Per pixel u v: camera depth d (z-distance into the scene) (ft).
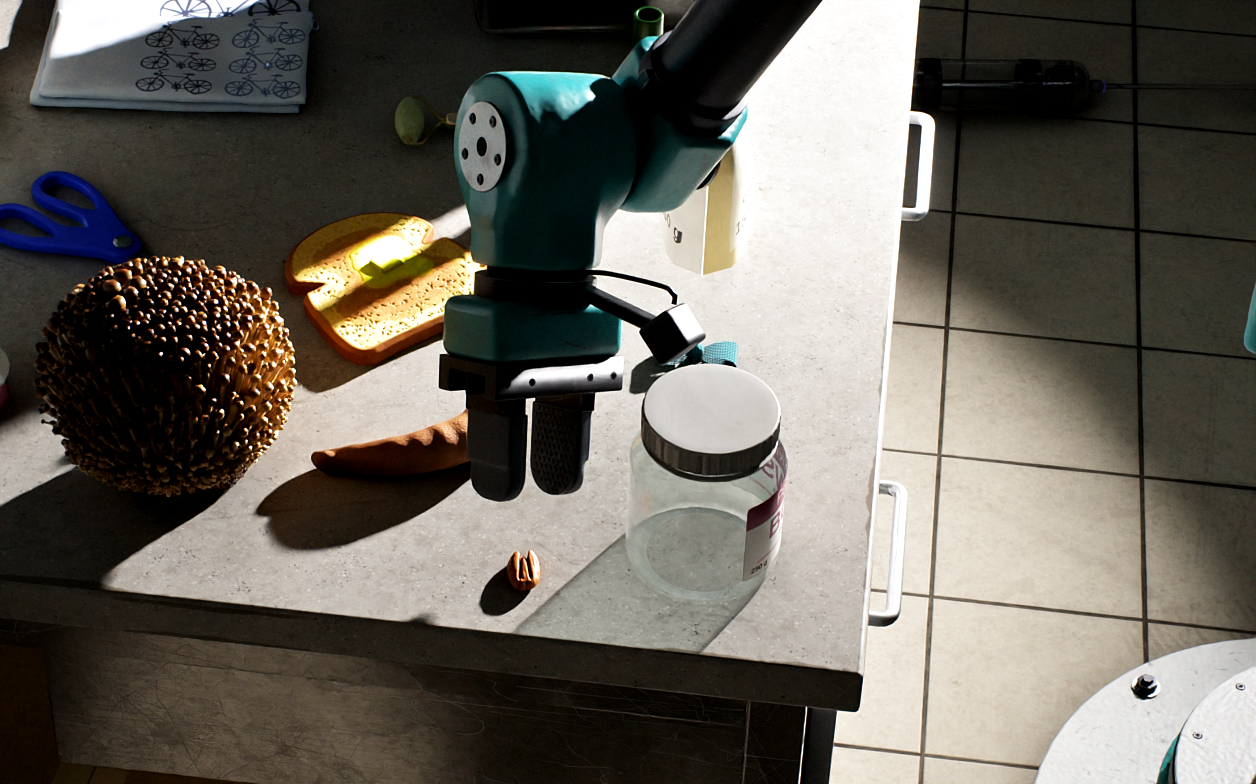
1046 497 9.535
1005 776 8.613
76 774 6.614
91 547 5.483
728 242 6.131
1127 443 9.748
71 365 5.334
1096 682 8.913
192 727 5.928
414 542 5.519
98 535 5.508
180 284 5.438
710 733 5.749
